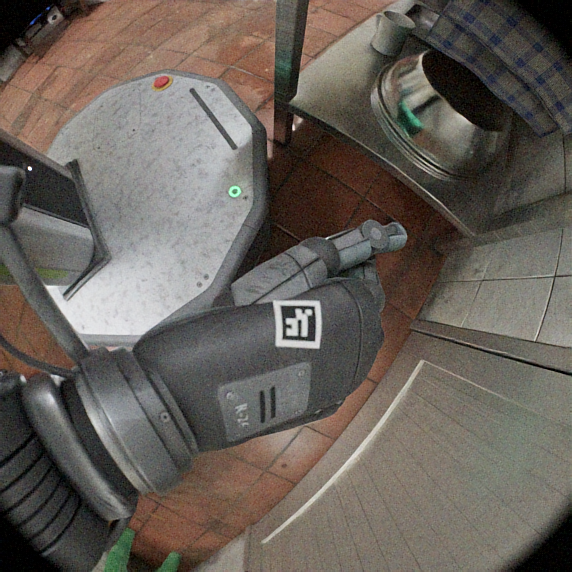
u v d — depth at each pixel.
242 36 0.655
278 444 0.632
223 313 0.100
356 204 0.657
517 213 0.339
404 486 0.332
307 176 0.652
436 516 0.227
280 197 0.647
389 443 0.455
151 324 0.372
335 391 0.121
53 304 0.062
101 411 0.059
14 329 0.592
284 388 0.101
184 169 0.379
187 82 0.382
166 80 0.371
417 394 0.481
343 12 0.681
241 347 0.092
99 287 0.368
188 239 0.378
